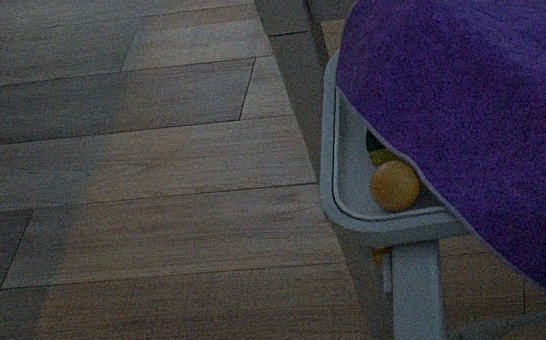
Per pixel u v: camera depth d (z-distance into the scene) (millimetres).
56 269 2295
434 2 1213
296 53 1636
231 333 2083
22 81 2780
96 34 2859
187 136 2503
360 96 1202
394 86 1192
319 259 2166
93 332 2155
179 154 2466
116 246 2305
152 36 2803
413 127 1179
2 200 2480
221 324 2103
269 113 2501
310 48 1628
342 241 1840
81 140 2570
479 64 1180
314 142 1728
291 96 1682
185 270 2218
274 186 2334
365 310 1926
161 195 2385
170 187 2396
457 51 1191
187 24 2809
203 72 2656
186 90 2621
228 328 2093
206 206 2333
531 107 1148
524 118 1150
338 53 1343
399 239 1133
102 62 2768
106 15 2912
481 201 1119
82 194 2439
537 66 1172
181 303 2160
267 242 2225
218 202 2334
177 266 2230
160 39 2787
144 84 2670
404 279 1111
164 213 2344
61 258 2314
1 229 2414
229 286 2165
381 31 1217
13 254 2352
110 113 2618
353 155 1231
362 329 2027
